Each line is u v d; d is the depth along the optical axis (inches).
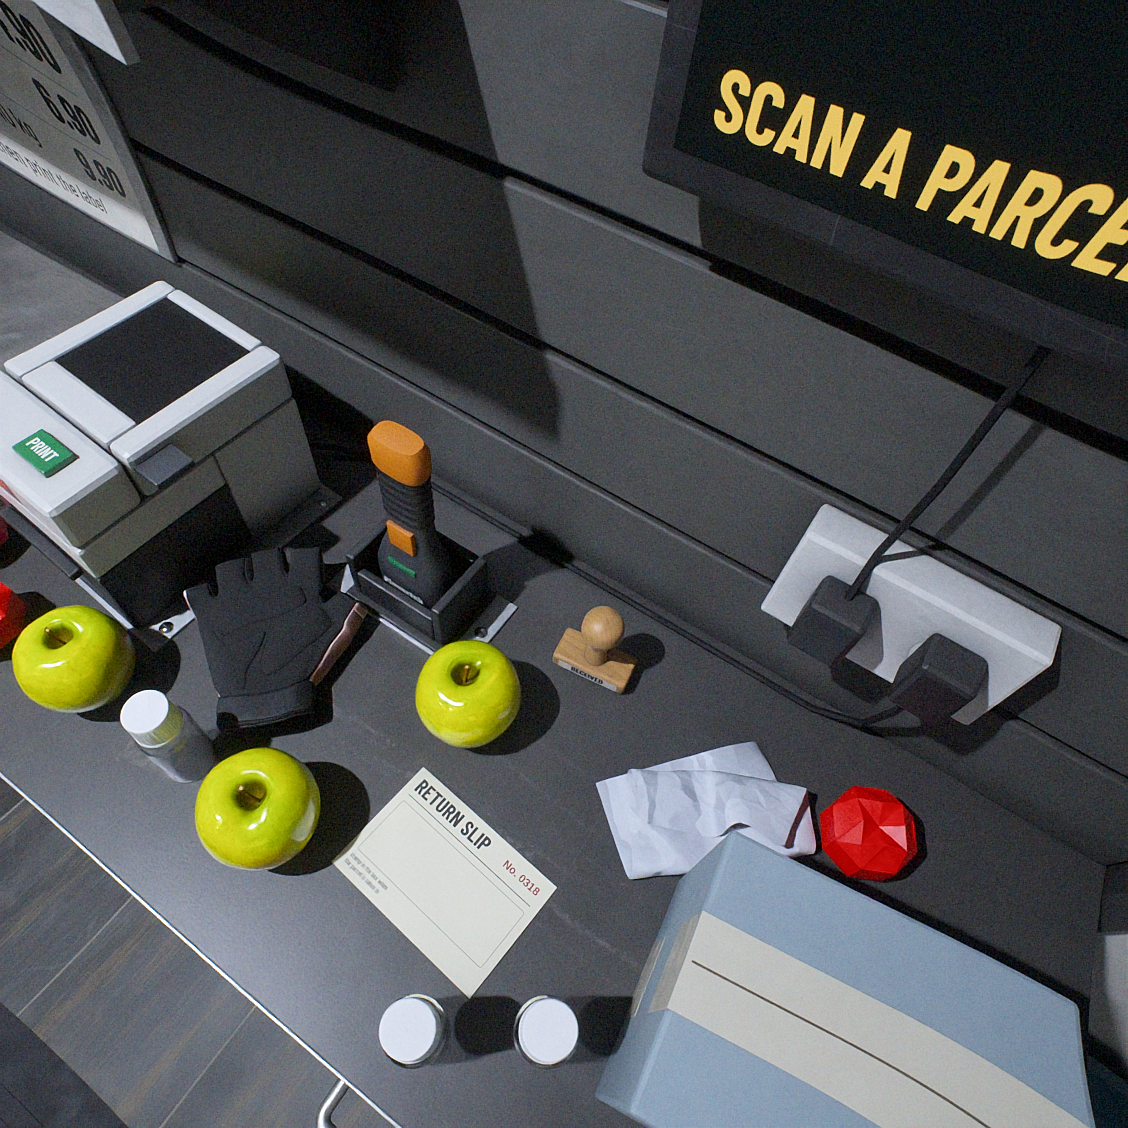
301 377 26.54
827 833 19.21
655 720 21.67
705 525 19.66
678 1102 12.30
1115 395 11.75
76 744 19.95
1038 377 12.22
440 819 19.57
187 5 17.35
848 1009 13.26
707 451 17.76
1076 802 18.90
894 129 9.50
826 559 16.40
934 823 20.59
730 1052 12.77
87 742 20.01
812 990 13.40
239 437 20.93
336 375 25.07
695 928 13.93
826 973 13.59
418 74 14.93
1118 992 25.79
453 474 25.23
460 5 13.41
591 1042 17.07
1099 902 19.72
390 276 19.94
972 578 15.92
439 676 18.94
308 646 20.84
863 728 22.05
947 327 12.53
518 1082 16.52
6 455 17.83
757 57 9.81
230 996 47.02
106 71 20.74
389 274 19.94
